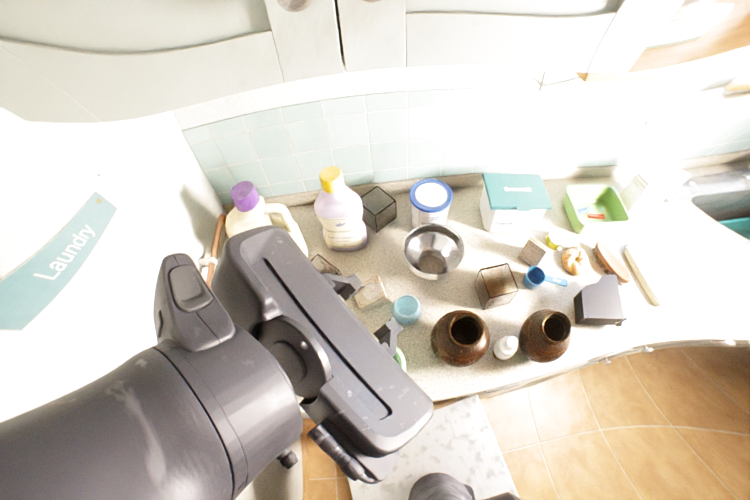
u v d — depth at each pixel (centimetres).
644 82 71.7
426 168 92.5
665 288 71.8
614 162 97.2
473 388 65.0
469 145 86.7
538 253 78.5
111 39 27.3
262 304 18.7
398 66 34.3
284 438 13.4
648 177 77.7
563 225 89.8
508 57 33.8
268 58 30.9
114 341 42.6
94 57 27.8
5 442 8.9
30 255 35.1
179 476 9.4
